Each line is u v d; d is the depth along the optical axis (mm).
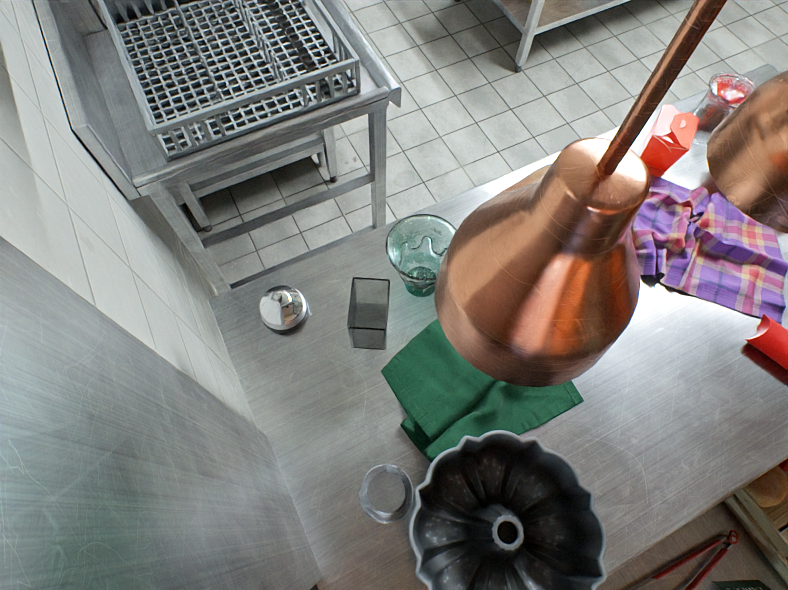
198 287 1583
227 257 2053
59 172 751
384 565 719
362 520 744
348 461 780
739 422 815
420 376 838
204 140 1145
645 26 2709
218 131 1172
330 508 751
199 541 315
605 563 724
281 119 1189
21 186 592
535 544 726
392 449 789
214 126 1184
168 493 301
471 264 402
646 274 919
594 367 852
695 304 906
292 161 2088
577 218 314
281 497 670
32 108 760
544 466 740
